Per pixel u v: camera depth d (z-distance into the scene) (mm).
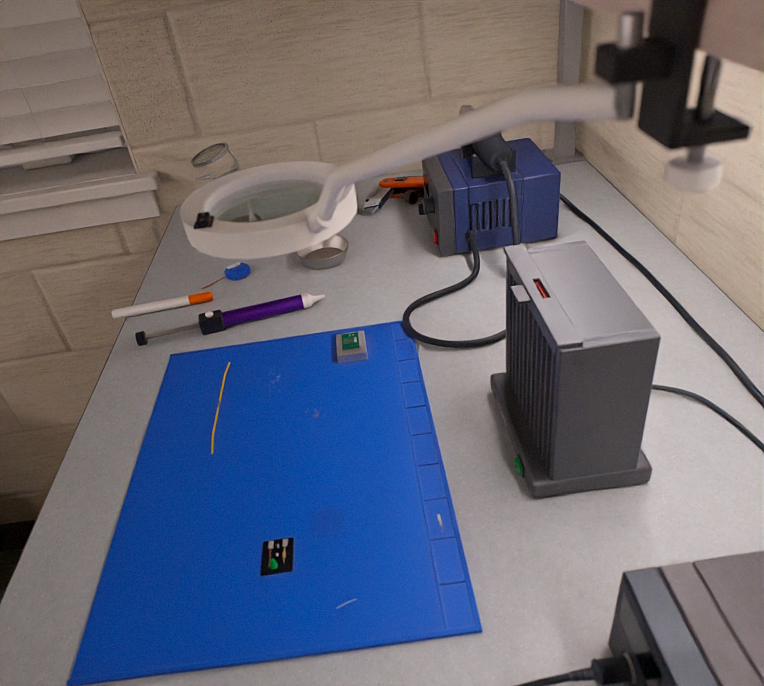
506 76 1079
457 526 506
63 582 516
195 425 651
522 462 532
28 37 1016
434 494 536
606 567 465
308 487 561
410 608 455
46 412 1441
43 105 1084
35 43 1025
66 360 1359
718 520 484
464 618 444
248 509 550
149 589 497
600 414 466
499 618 444
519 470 531
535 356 507
